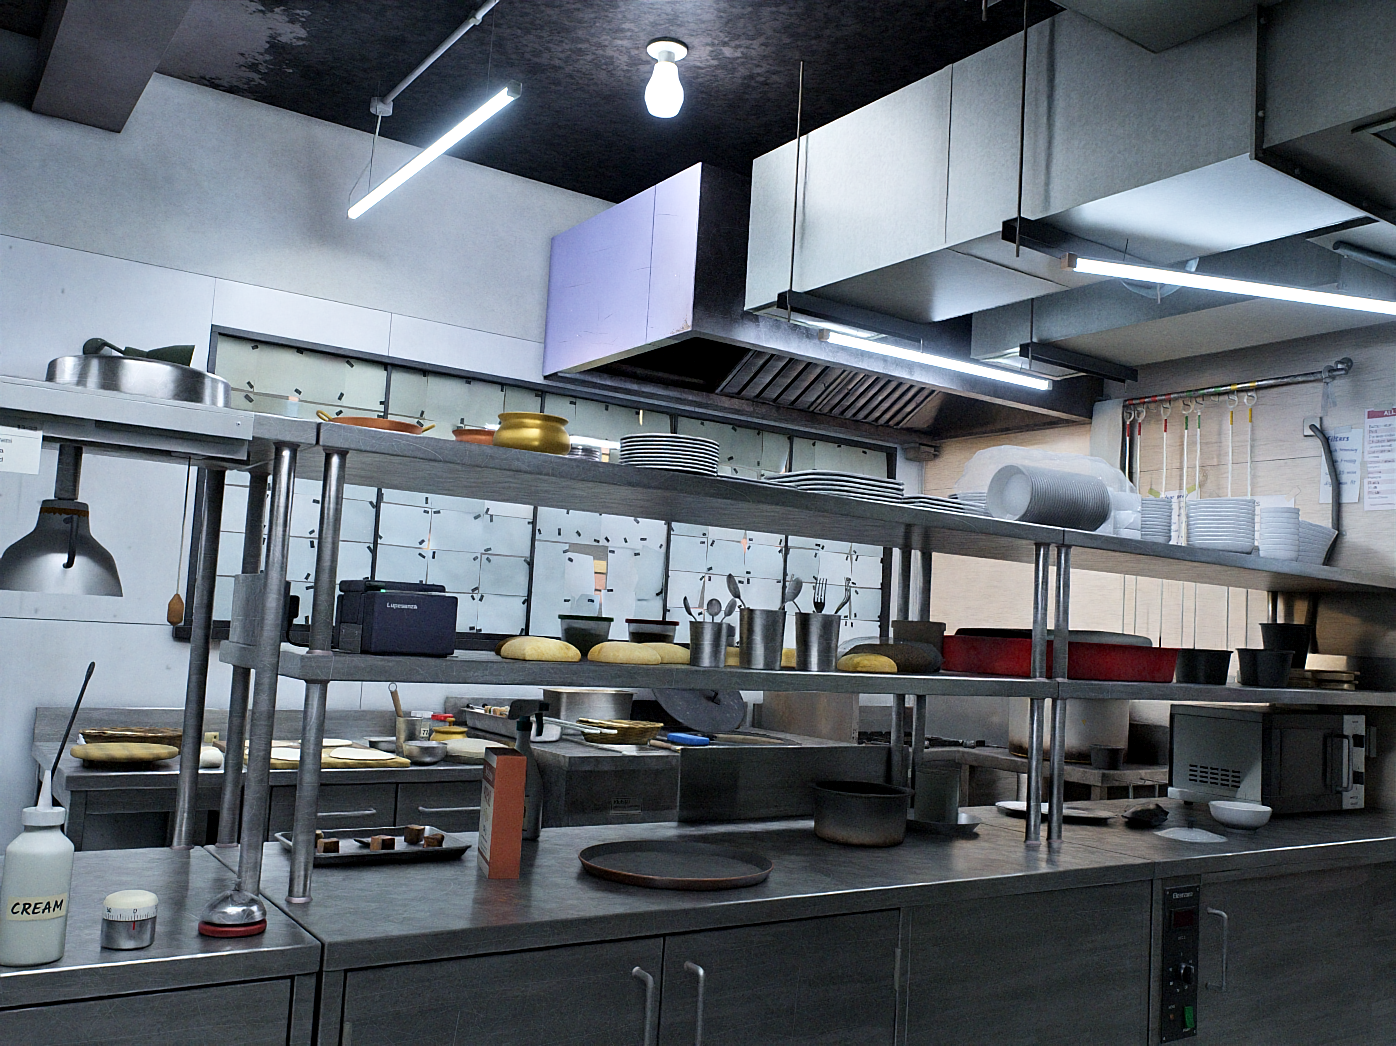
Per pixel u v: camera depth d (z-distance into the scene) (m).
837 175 3.280
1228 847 2.779
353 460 1.938
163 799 3.023
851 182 3.228
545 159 4.267
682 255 3.726
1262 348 4.218
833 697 4.537
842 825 2.511
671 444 2.191
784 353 3.893
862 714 5.222
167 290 3.737
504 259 4.391
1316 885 2.902
